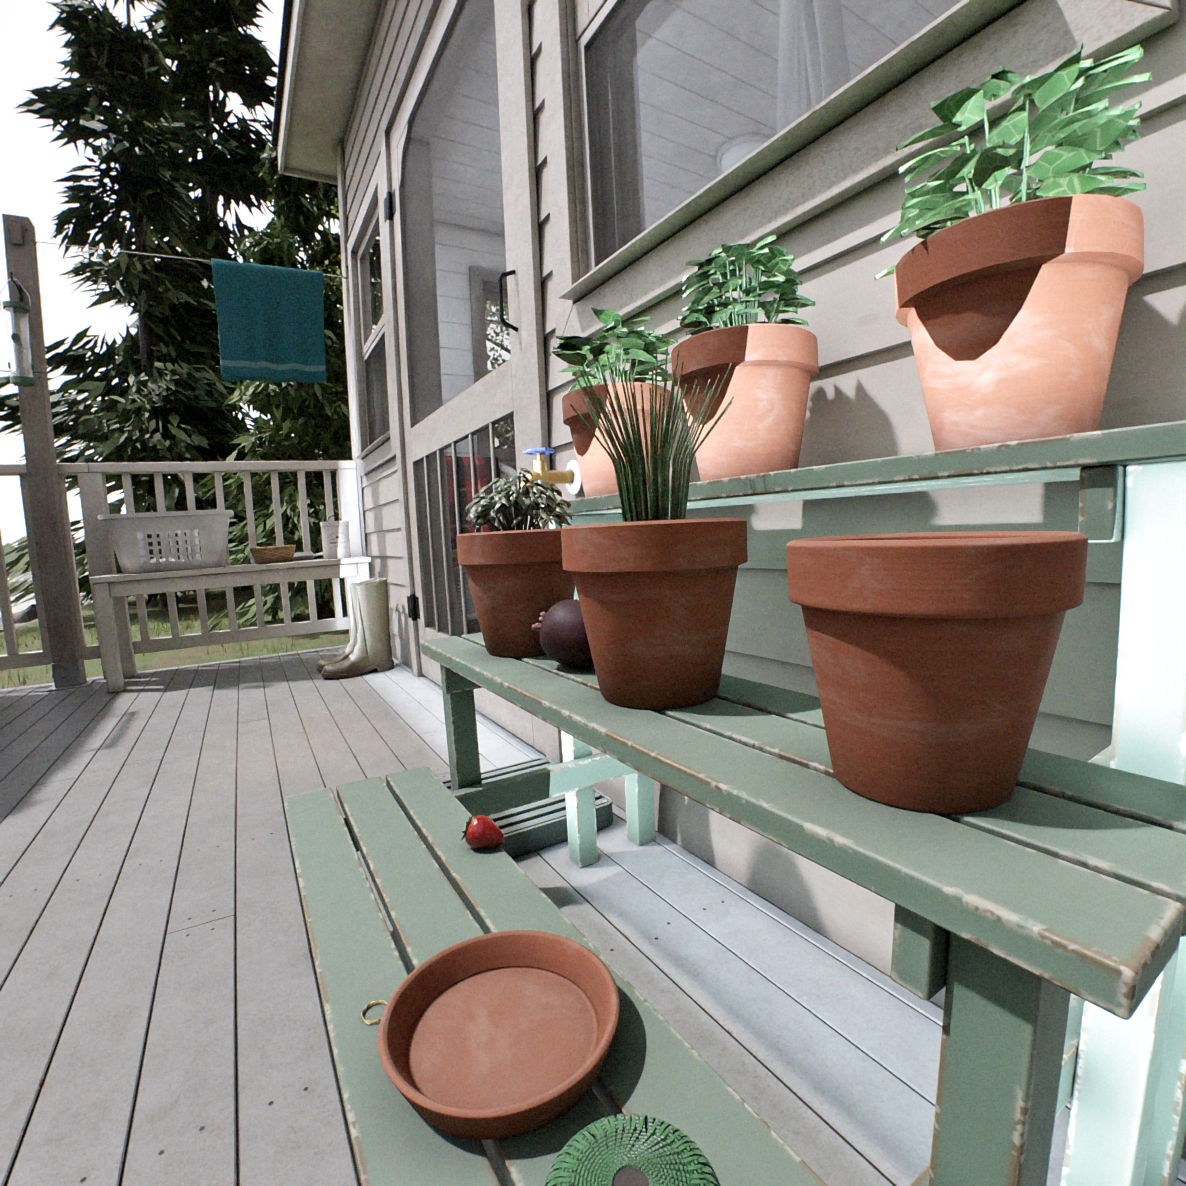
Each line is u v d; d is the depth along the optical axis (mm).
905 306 400
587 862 919
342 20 2099
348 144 2714
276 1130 488
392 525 2469
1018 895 201
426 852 598
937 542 231
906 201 438
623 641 447
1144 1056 308
